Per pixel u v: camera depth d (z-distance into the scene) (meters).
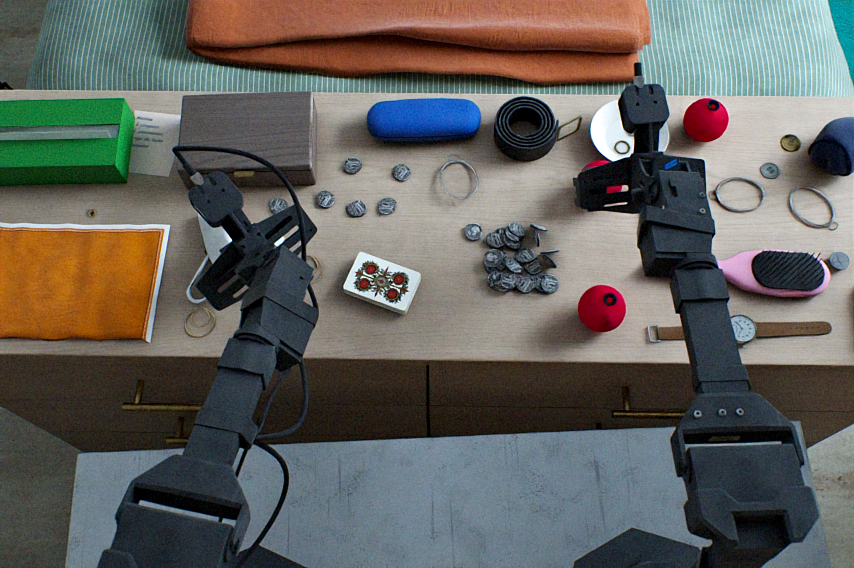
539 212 1.199
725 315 0.821
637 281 1.158
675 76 1.491
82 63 1.512
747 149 1.234
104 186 1.223
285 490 0.931
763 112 1.257
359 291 1.140
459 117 1.214
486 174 1.223
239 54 1.505
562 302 1.148
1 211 1.209
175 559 0.699
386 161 1.233
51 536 1.777
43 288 1.158
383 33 1.472
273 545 1.127
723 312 0.822
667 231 0.859
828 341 1.123
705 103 1.197
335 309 1.148
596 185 1.011
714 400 0.767
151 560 0.698
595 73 1.489
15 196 1.218
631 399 1.291
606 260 1.171
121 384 1.265
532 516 1.137
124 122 1.218
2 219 1.204
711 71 1.490
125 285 1.156
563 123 1.210
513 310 1.145
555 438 1.176
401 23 1.486
